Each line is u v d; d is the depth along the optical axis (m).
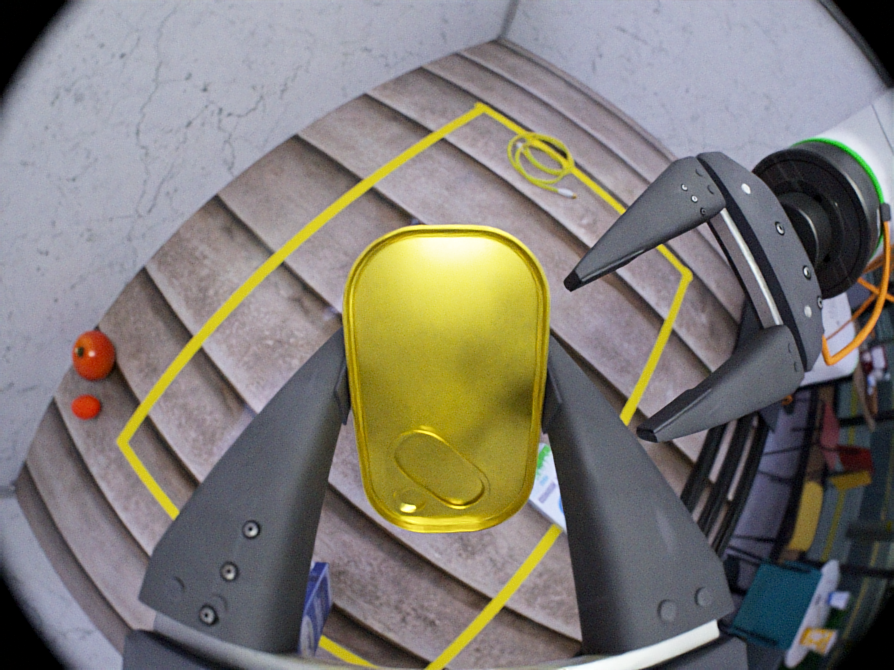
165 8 0.168
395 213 0.538
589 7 0.566
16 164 0.120
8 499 0.204
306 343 0.456
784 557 1.187
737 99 0.506
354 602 0.366
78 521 0.282
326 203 0.522
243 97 0.391
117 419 0.359
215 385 0.414
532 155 0.635
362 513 0.408
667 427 0.099
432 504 0.101
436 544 0.412
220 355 0.427
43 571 0.191
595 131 0.710
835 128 0.105
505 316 0.090
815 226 0.095
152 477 0.352
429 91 0.646
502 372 0.094
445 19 0.581
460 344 0.091
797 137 0.441
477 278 0.088
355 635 0.349
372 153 0.567
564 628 0.396
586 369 0.521
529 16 0.689
